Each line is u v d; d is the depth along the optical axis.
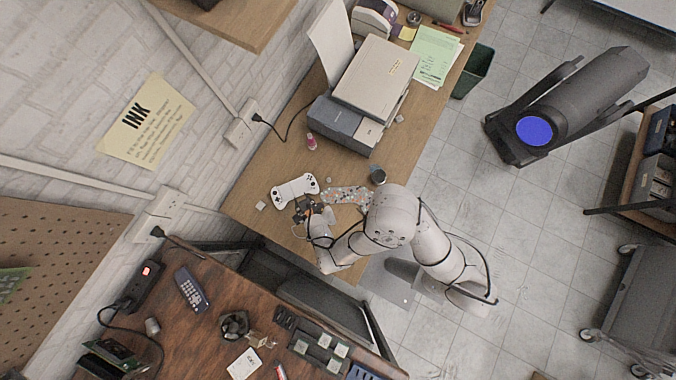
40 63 0.349
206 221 0.953
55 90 0.377
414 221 0.418
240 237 1.351
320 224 0.762
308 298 1.144
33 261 0.444
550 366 1.526
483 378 1.509
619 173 1.814
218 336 0.705
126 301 0.678
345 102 0.915
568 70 1.276
